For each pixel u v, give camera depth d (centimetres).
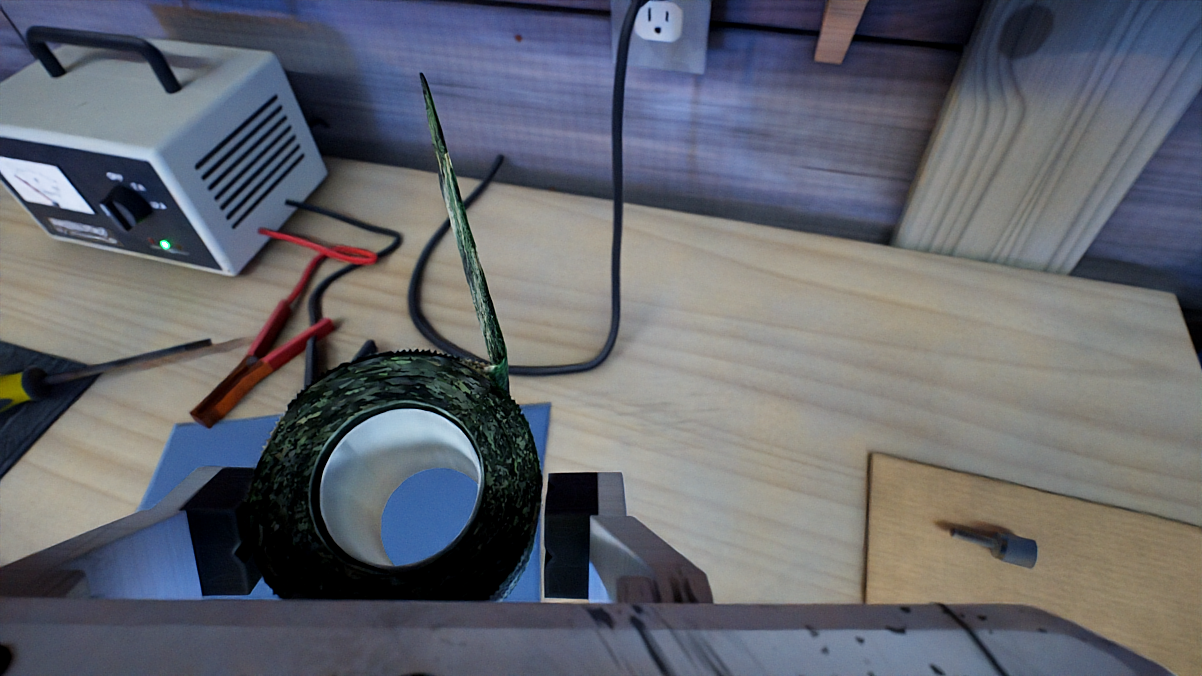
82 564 9.7
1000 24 41.6
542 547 39.7
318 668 6.9
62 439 46.2
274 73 54.7
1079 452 42.4
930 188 51.7
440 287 54.4
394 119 65.4
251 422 46.3
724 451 43.5
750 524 40.1
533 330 50.9
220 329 52.4
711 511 40.8
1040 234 51.8
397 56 59.6
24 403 48.1
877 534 38.9
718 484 42.0
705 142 57.2
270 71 54.2
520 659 7.1
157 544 10.7
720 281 53.5
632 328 50.7
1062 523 38.9
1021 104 44.9
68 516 42.3
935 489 40.6
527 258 56.2
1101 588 36.4
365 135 68.2
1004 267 53.3
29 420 47.1
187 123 47.9
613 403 46.3
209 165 50.2
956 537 37.7
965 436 43.4
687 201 62.6
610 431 44.8
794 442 43.7
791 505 40.8
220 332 52.2
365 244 58.3
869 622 7.8
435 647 7.2
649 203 64.2
